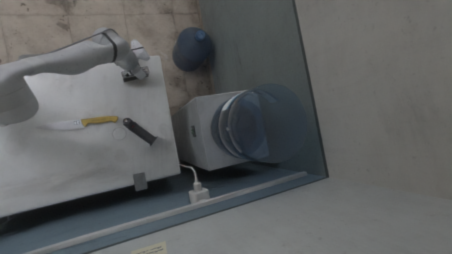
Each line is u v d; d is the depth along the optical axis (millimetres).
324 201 737
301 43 999
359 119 802
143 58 885
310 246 508
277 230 607
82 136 1028
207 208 877
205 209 870
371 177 796
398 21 644
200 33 1661
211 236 642
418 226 511
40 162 971
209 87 2147
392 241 475
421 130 635
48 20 1771
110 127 1068
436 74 586
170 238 677
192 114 1188
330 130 930
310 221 622
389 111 704
